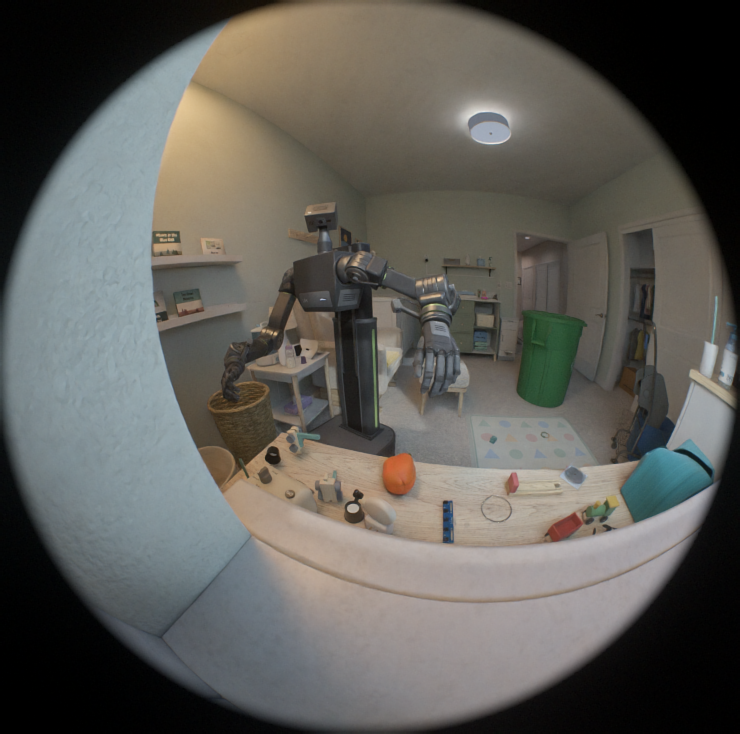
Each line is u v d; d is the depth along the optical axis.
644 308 1.180
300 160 1.534
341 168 2.125
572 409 1.532
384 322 2.373
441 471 0.462
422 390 0.358
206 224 0.925
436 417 1.758
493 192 2.464
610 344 1.649
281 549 0.082
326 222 0.746
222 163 0.841
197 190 0.773
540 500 0.315
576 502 0.269
